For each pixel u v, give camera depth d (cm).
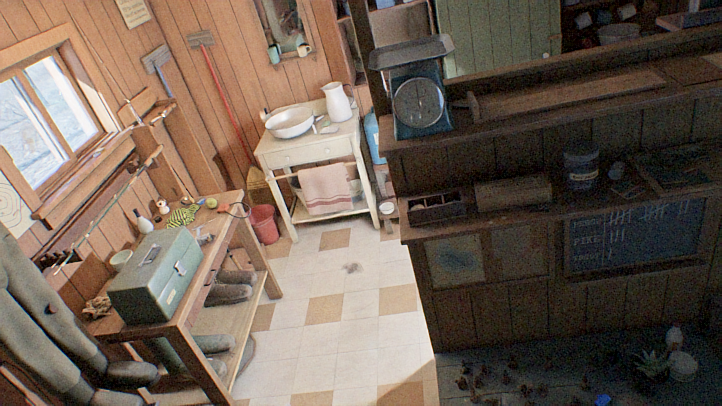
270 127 321.2
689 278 158.1
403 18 295.3
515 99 115.3
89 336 176.8
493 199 126.1
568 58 119.2
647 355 147.6
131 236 242.5
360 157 306.8
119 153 240.7
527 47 261.1
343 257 321.9
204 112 339.9
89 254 211.7
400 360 240.3
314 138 303.1
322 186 310.5
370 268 305.6
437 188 142.9
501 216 125.0
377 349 249.7
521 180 128.1
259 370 257.2
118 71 255.3
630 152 132.9
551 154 134.6
